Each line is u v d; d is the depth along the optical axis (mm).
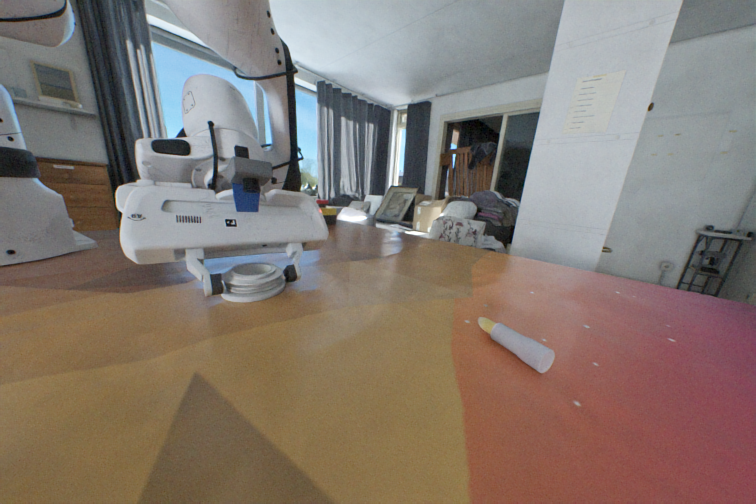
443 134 4284
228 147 275
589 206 997
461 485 104
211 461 105
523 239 1182
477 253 538
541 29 2396
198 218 243
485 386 159
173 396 135
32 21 296
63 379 140
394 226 3151
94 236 439
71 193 1996
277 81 323
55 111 2108
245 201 263
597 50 914
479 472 109
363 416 132
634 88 865
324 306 249
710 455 125
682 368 193
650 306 314
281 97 340
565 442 126
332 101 3875
